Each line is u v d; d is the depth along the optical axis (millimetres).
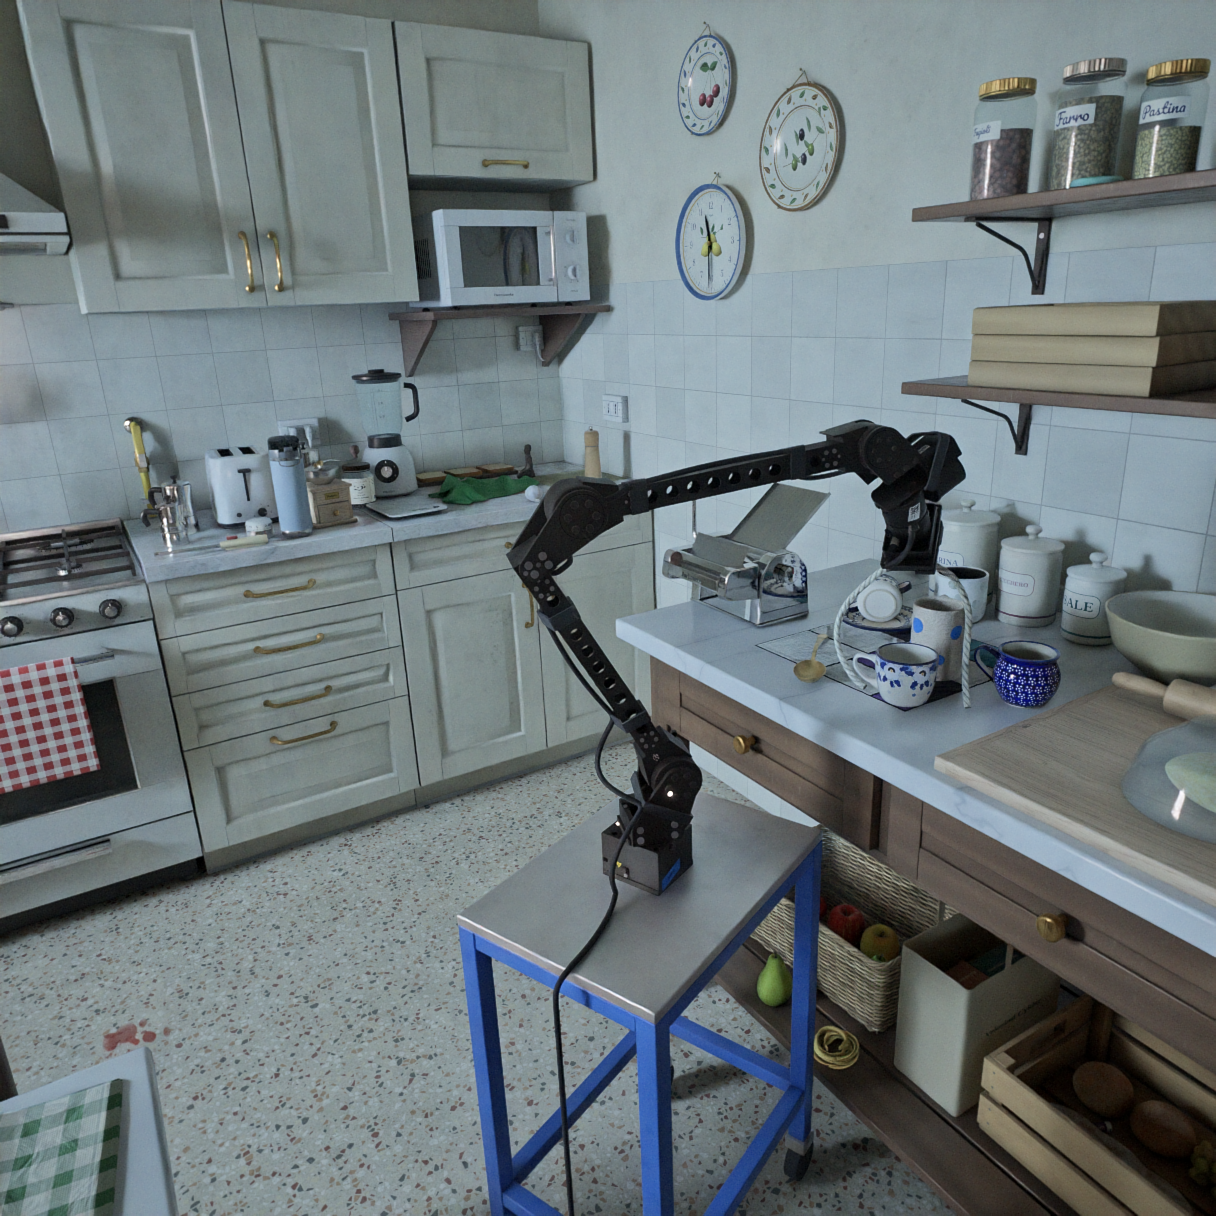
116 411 2565
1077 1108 1473
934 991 1459
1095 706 1286
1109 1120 1449
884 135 1867
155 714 2255
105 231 2173
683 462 2706
